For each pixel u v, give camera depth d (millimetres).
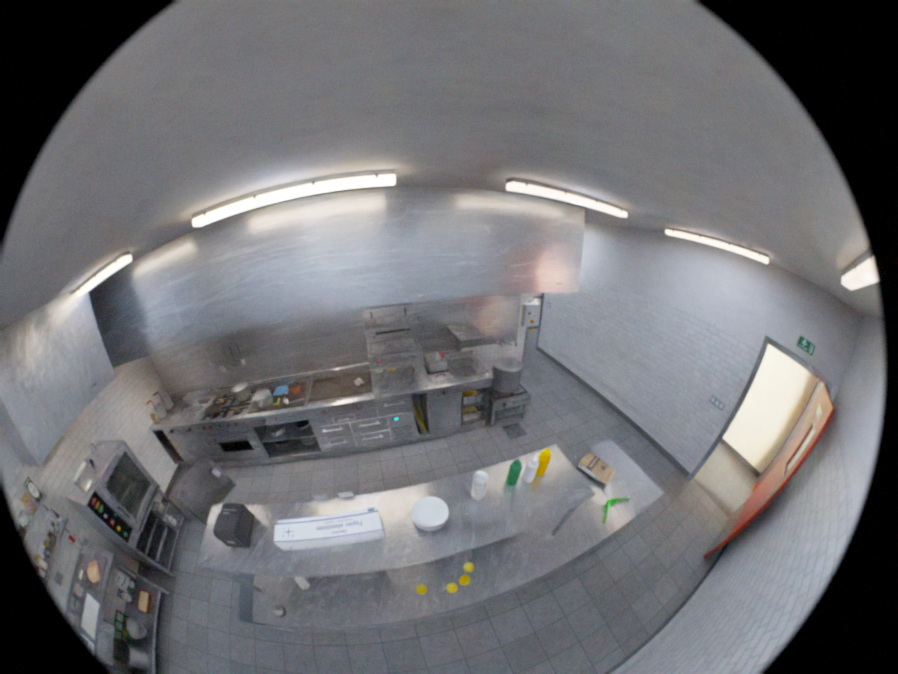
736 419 2094
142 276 1076
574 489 1043
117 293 988
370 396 2713
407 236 1694
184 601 873
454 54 219
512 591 1200
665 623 742
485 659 1006
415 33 157
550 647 999
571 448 2990
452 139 690
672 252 2057
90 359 704
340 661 938
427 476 2787
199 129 230
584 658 809
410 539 894
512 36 150
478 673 895
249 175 666
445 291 1975
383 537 889
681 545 1388
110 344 1107
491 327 3502
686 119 182
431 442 3279
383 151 780
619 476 1570
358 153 762
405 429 3044
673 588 1030
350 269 1698
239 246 1353
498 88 333
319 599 921
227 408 2520
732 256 1263
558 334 4779
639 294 2760
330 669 849
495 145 729
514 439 3246
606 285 3333
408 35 161
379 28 135
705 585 764
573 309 4215
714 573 797
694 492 1874
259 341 2693
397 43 181
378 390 2813
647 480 1464
